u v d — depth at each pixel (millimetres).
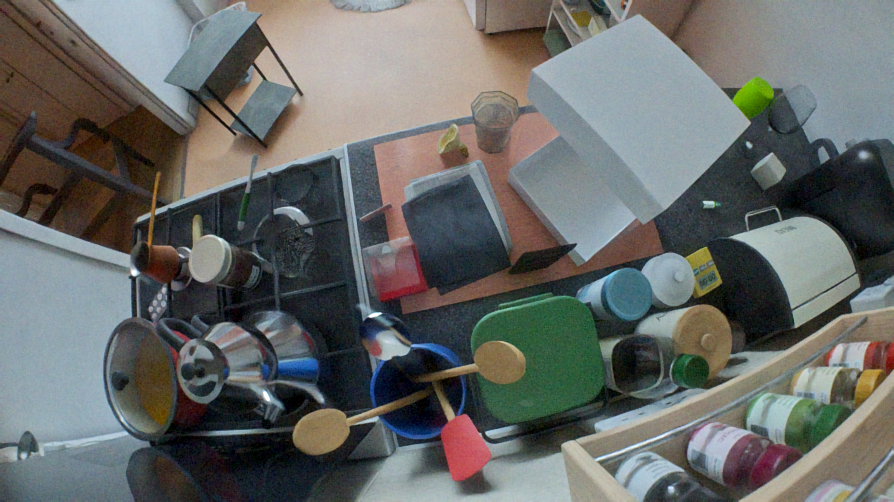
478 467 334
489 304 605
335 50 1880
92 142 1962
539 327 420
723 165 632
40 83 1236
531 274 607
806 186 528
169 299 620
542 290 604
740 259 507
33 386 599
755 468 142
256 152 1756
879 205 334
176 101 1666
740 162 631
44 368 669
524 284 604
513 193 641
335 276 648
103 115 1860
